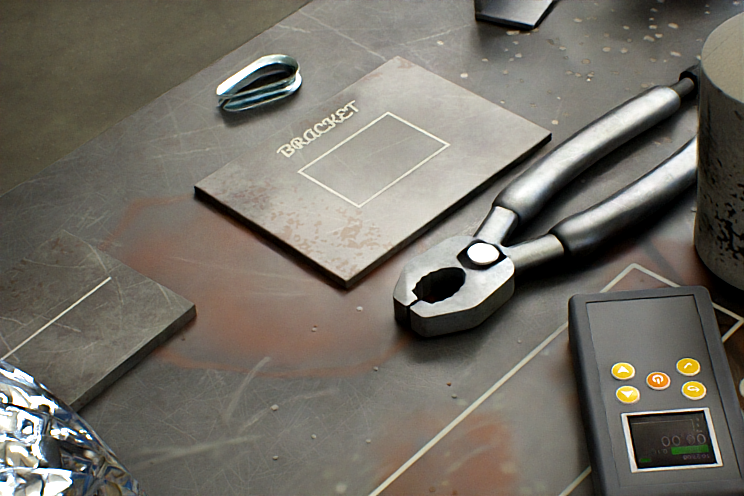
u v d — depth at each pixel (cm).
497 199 81.3
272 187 85.2
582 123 88.3
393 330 76.9
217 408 73.9
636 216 80.3
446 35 96.0
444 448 70.9
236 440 72.3
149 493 70.3
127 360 75.9
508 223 80.3
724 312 76.1
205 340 77.4
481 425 71.8
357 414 72.9
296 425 72.7
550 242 78.8
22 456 33.7
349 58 94.9
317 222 82.6
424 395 73.5
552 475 69.3
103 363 75.6
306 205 83.8
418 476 69.8
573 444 70.5
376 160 86.2
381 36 96.5
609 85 90.8
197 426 73.1
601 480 65.5
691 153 82.9
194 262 81.9
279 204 84.0
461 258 78.1
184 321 78.2
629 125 85.6
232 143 89.4
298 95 92.5
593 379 69.8
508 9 96.7
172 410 74.0
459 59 94.0
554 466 69.6
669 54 92.7
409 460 70.3
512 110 89.7
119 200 86.3
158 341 77.2
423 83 91.4
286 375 75.2
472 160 85.6
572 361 74.4
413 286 76.8
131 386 75.4
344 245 81.1
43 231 84.8
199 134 90.3
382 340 76.5
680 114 88.2
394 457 70.8
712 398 68.4
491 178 84.6
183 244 83.1
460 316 75.5
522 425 71.6
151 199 86.1
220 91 91.5
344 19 98.2
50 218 85.6
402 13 98.2
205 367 76.0
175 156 88.9
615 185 84.0
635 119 85.8
